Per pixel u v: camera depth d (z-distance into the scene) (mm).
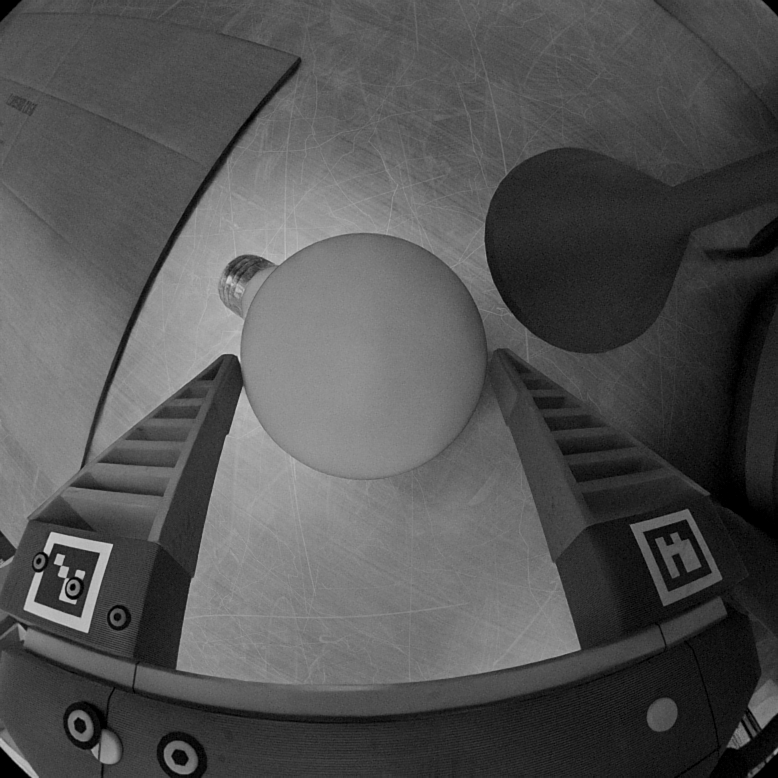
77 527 64
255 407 99
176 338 163
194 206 153
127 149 145
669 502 73
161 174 147
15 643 1258
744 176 51
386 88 142
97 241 153
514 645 185
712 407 160
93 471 66
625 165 107
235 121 143
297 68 141
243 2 132
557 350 159
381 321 83
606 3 123
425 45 137
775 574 97
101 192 149
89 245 154
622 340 144
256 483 173
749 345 146
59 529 53
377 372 83
